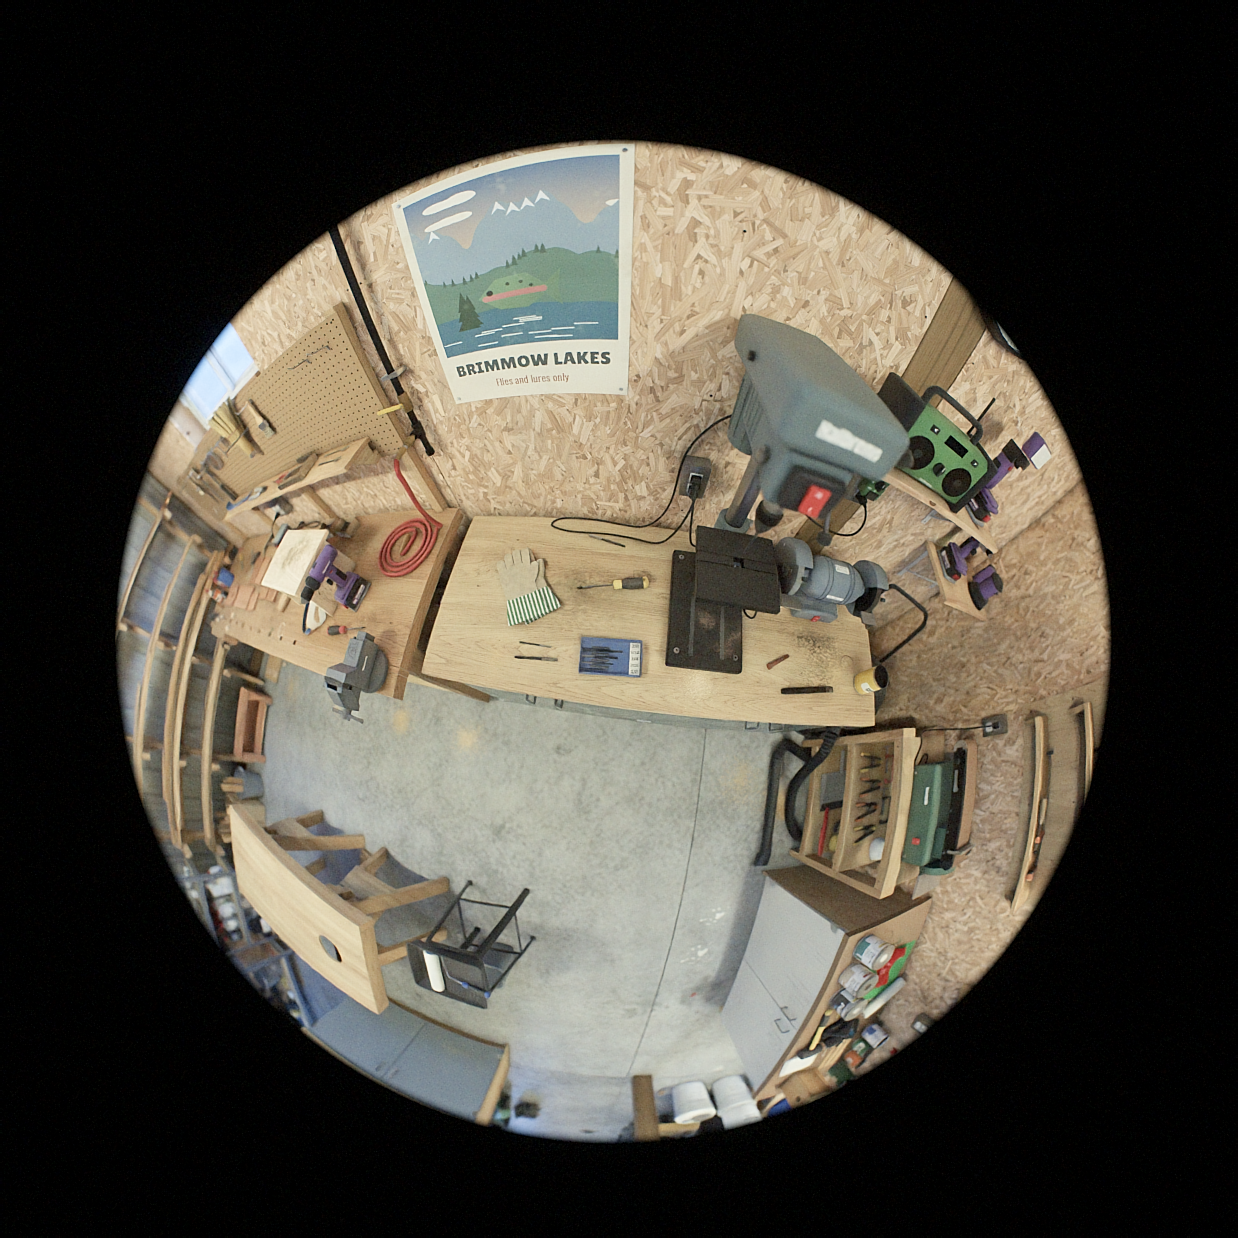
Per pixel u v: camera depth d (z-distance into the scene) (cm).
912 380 28.5
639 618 90.6
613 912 128.8
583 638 87.3
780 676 84.7
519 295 33.3
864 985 32.8
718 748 158.3
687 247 21.8
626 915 128.1
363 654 72.7
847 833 97.6
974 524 38.0
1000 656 53.3
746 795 149.4
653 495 89.7
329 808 139.2
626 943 121.3
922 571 85.2
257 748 141.3
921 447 30.4
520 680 84.9
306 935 45.2
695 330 39.5
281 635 84.8
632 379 53.6
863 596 79.8
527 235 19.8
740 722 110.9
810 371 20.6
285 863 59.4
